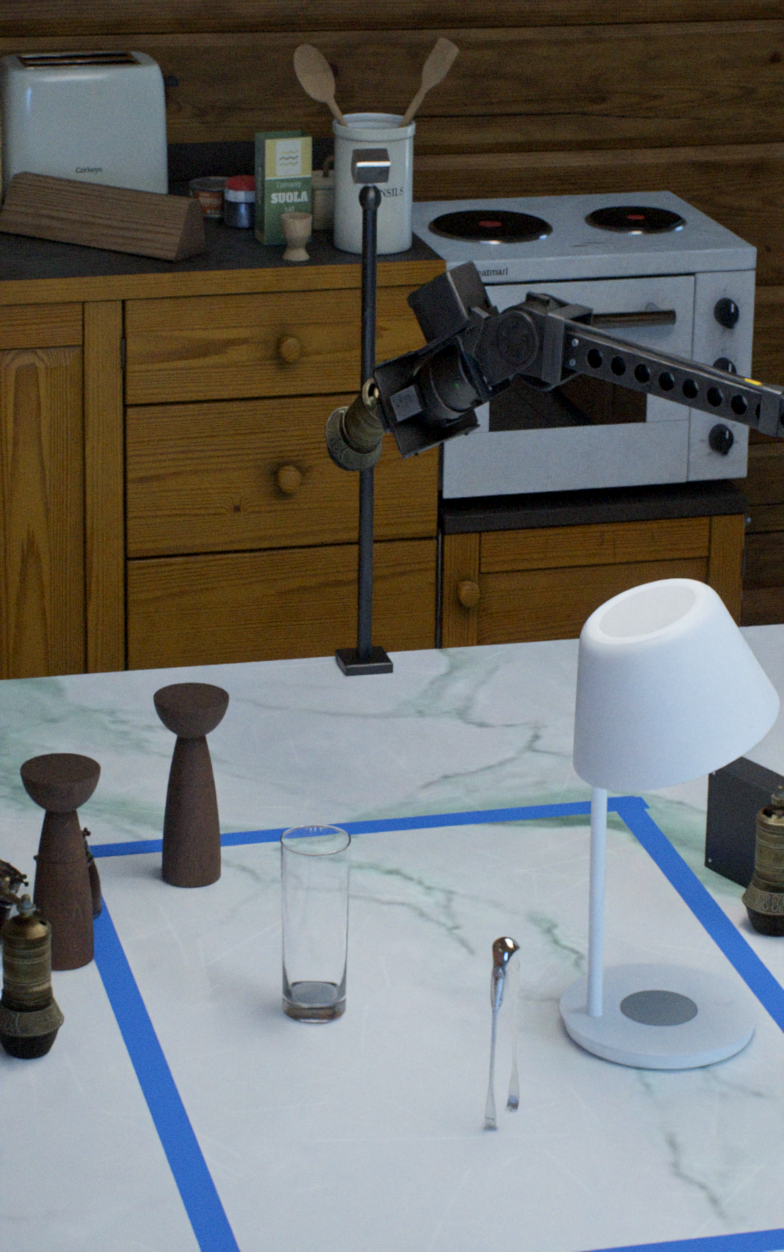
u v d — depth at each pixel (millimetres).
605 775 2971
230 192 5099
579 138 5602
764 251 5746
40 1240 2722
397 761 3708
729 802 3402
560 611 5154
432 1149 2877
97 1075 2995
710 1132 2914
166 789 3621
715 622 2958
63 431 4869
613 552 5148
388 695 3900
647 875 3428
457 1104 2955
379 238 4953
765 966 3230
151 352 4869
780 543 5899
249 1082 2987
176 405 4903
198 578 4980
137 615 4969
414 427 3448
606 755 2967
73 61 5200
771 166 5708
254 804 3586
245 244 5013
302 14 5423
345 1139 2891
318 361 4940
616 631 2975
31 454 4865
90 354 4846
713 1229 2757
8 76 5137
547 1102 2961
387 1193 2804
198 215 4935
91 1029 3080
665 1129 2918
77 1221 2752
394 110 5504
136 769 3673
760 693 2978
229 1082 2986
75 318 4826
